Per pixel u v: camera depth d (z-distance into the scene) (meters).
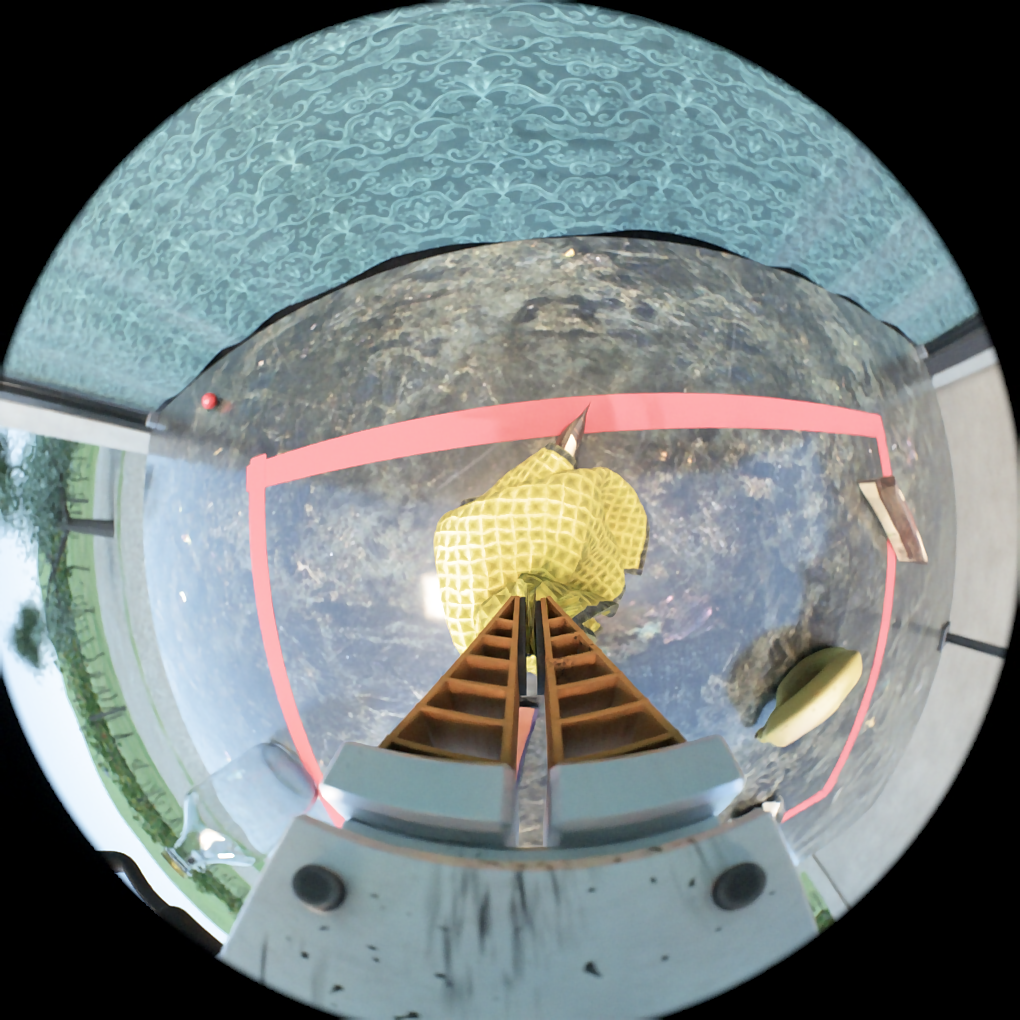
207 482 0.302
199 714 0.317
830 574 0.191
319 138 0.073
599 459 0.231
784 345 0.201
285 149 0.067
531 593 0.099
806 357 0.196
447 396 0.250
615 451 0.229
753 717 0.199
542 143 0.117
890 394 0.161
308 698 0.267
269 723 0.279
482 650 0.076
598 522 0.168
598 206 0.192
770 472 0.207
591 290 0.234
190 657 0.313
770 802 0.172
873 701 0.152
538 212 0.205
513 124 0.096
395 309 0.262
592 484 0.165
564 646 0.074
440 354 0.252
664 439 0.224
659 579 0.222
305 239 0.187
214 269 0.164
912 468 0.152
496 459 0.242
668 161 0.116
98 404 0.184
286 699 0.272
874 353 0.164
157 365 0.237
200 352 0.289
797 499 0.201
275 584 0.274
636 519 0.213
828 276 0.154
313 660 0.265
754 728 0.197
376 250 0.248
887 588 0.165
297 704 0.270
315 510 0.267
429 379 0.253
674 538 0.221
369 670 0.255
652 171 0.135
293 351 0.282
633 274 0.228
